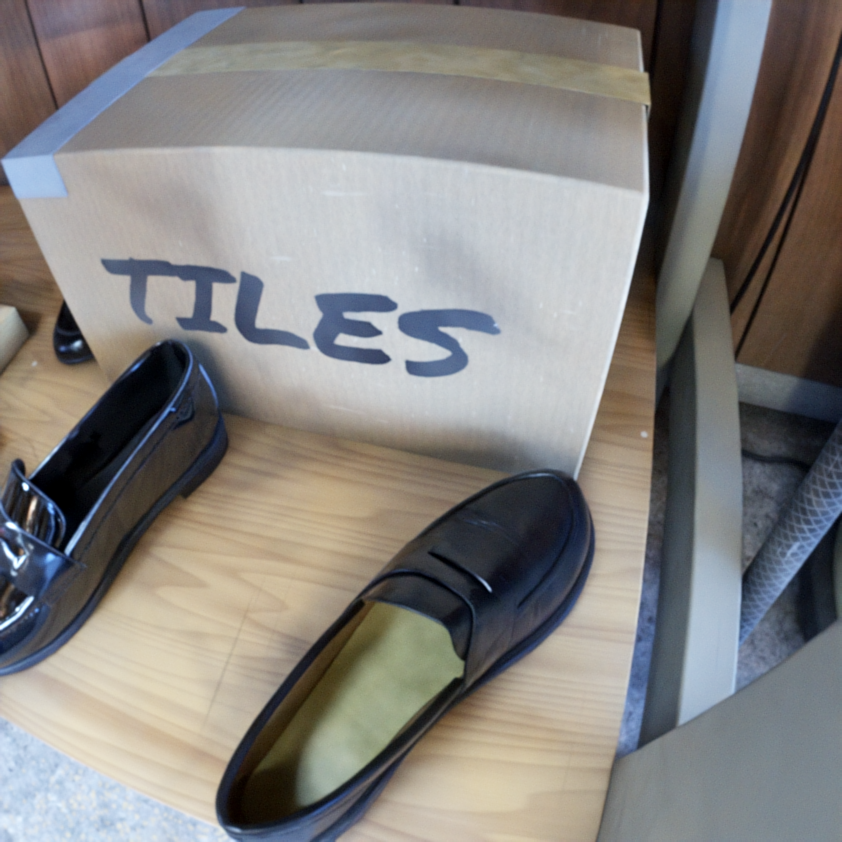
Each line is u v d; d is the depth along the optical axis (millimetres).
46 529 324
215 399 420
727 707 178
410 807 301
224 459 437
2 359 497
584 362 323
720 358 499
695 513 419
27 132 657
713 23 329
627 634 353
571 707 330
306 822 232
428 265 301
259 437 447
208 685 343
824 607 495
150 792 302
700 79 376
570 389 342
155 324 396
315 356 379
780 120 451
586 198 247
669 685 372
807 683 129
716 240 577
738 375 710
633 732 527
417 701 318
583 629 357
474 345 336
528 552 326
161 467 380
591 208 250
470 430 397
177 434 381
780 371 681
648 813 219
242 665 351
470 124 273
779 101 437
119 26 521
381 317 338
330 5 409
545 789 303
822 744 110
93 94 342
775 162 486
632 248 260
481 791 305
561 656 348
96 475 409
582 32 359
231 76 329
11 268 596
